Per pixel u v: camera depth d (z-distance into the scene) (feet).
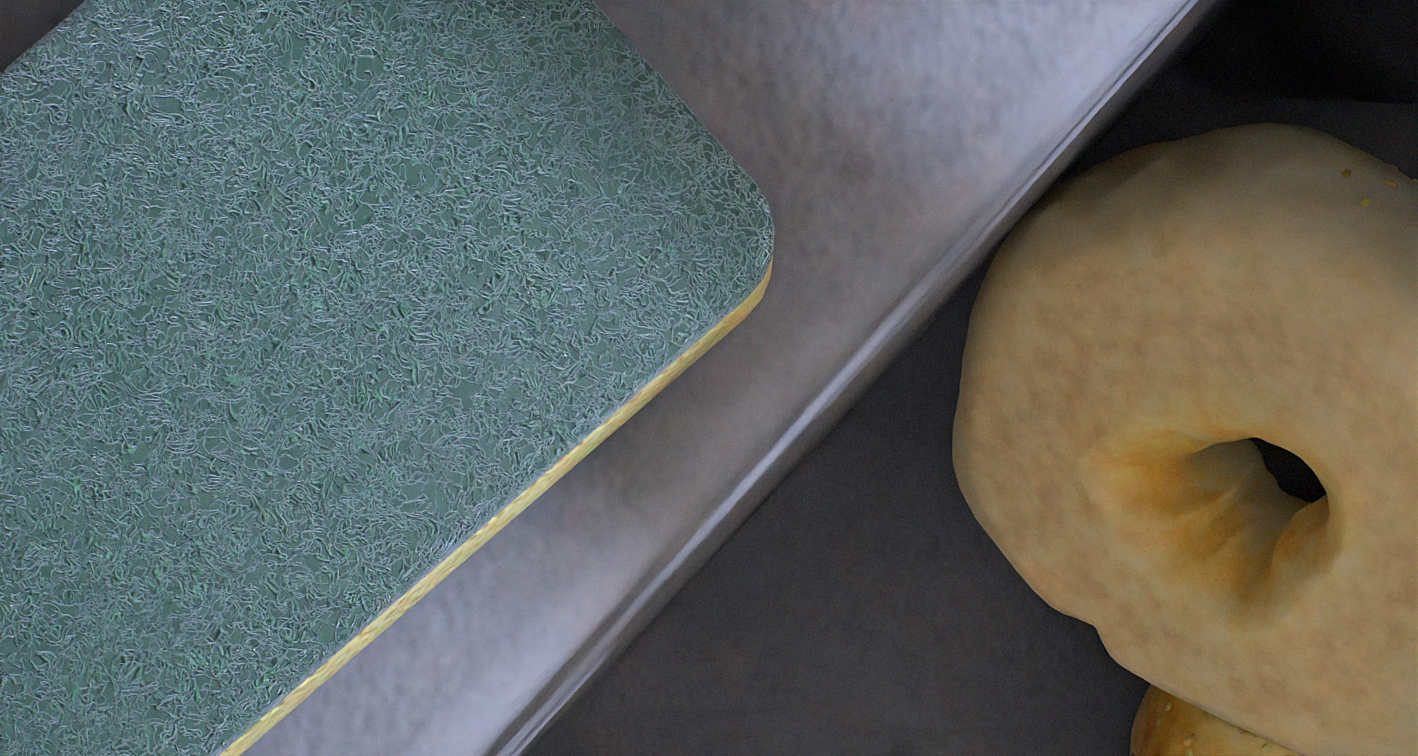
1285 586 1.918
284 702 1.200
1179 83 2.414
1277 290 1.830
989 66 1.282
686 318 1.171
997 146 1.283
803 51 1.283
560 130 1.176
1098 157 2.220
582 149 1.175
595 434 1.208
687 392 1.275
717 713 2.200
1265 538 1.978
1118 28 1.286
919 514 2.207
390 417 1.170
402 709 1.269
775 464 1.649
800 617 2.204
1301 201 1.831
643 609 1.706
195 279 1.173
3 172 1.176
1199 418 1.905
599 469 1.274
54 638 1.166
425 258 1.173
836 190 1.280
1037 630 2.203
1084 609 2.012
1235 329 1.858
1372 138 2.220
